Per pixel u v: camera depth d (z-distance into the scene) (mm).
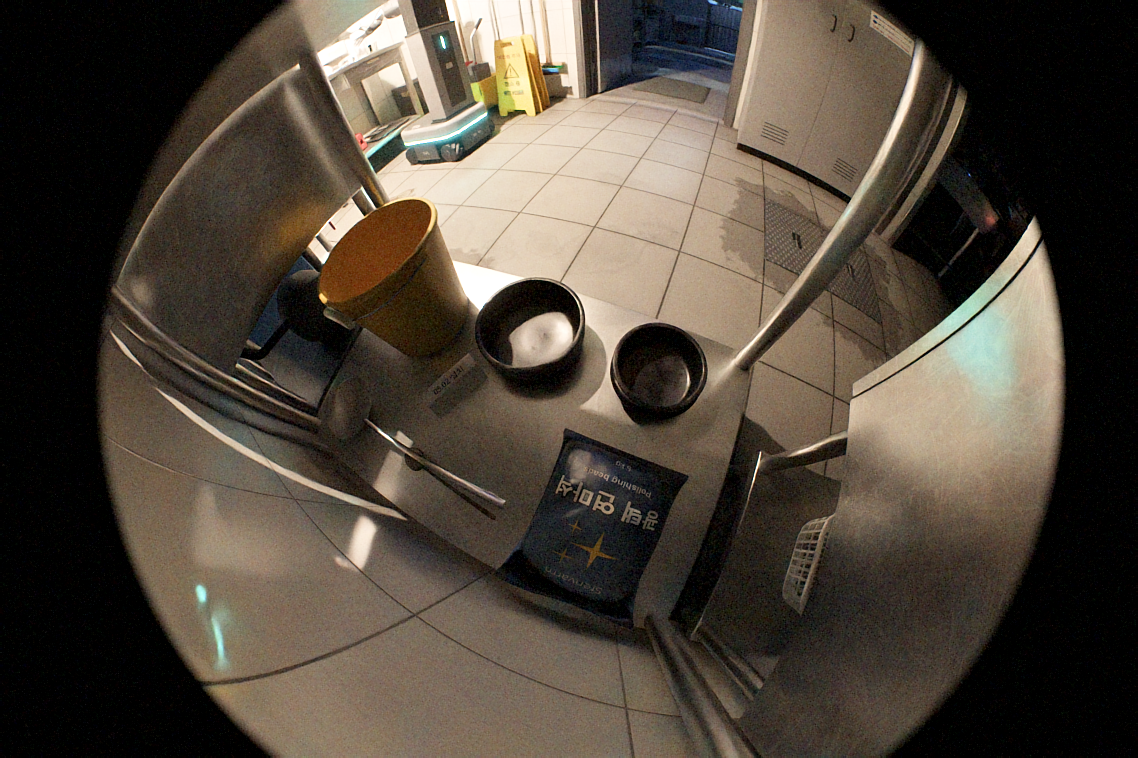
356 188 466
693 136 1258
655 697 214
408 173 1268
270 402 380
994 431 51
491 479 481
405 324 451
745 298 823
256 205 251
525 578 389
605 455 433
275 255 350
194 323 200
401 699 104
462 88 962
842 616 138
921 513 110
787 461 406
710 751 78
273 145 210
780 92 739
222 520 118
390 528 422
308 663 78
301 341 690
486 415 522
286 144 237
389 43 867
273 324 762
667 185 1045
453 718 110
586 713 168
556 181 1078
